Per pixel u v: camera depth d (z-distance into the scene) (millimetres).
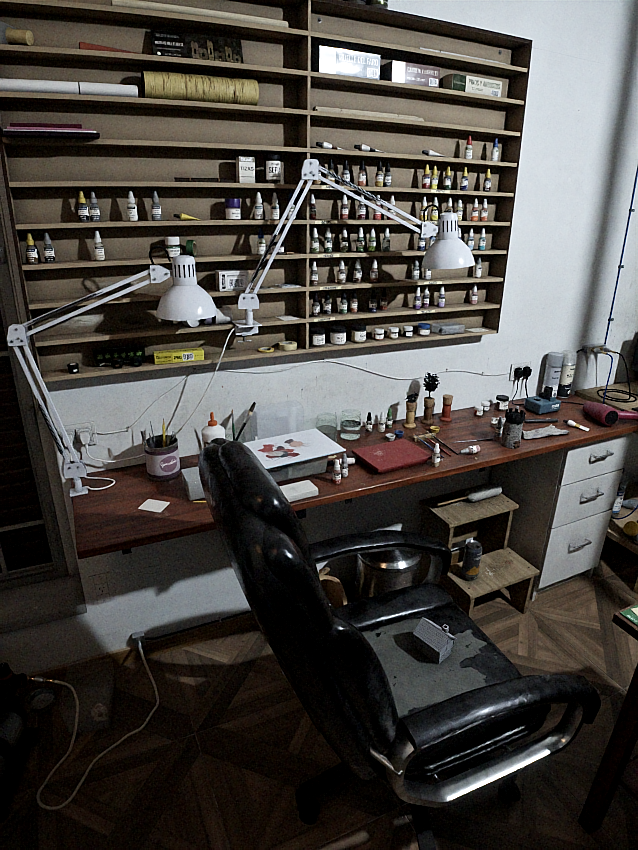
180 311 1365
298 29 1396
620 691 1857
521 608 2239
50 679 1684
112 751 1631
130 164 1411
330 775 1453
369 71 1520
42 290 1428
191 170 1480
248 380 1784
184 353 1585
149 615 1942
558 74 1869
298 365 1837
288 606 843
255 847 1381
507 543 2402
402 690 1321
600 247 2253
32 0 1139
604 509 2269
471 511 2164
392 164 1724
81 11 1203
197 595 2001
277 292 1637
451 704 1045
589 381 2526
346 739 1000
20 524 1837
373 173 1708
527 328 2235
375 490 1616
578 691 1150
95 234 1396
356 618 1540
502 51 1742
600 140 2054
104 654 1911
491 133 1766
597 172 2104
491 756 1635
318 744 1675
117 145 1336
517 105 1783
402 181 1760
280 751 1650
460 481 2384
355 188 1498
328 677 926
